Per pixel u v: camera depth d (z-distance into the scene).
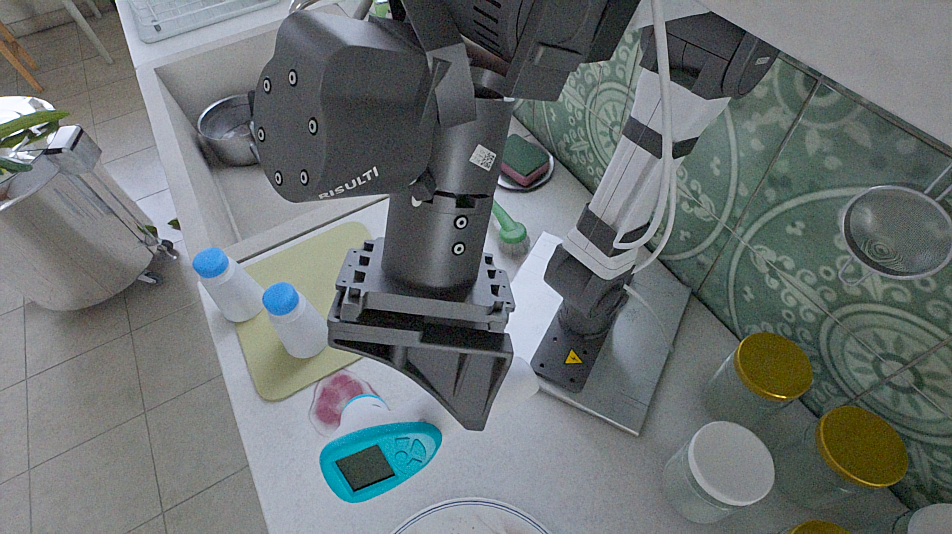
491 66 0.222
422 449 0.308
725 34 0.367
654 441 0.573
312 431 0.599
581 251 0.515
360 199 0.813
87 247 1.560
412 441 0.308
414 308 0.264
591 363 0.610
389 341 0.264
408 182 0.229
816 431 0.470
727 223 0.573
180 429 1.526
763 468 0.445
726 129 0.516
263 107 0.206
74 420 1.560
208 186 0.997
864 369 0.498
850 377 0.517
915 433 0.479
